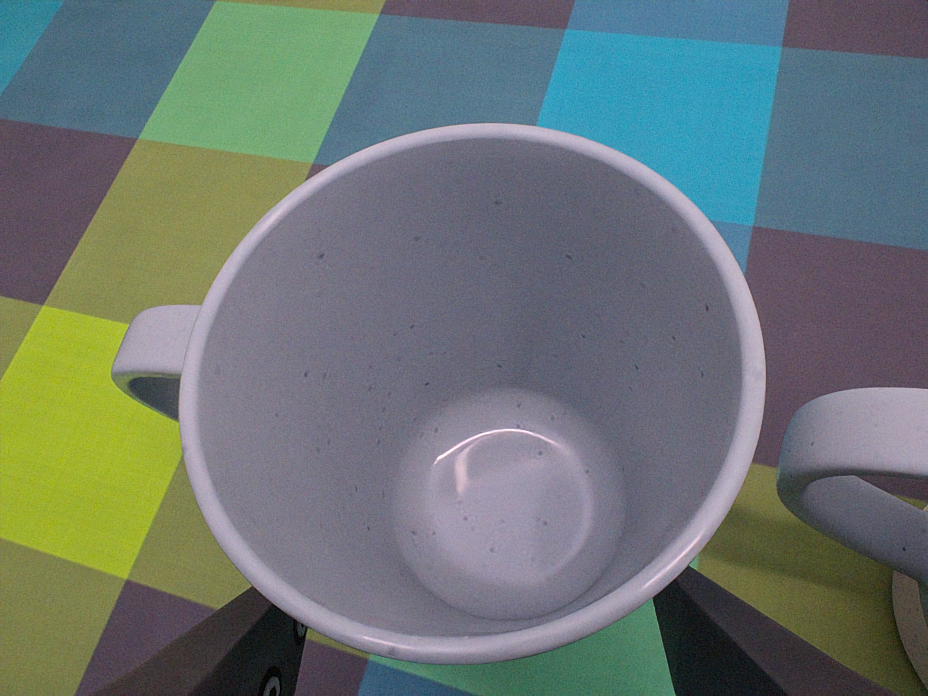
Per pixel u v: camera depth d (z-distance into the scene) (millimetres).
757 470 175
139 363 116
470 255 136
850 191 203
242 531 91
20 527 200
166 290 226
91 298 229
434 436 182
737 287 92
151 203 242
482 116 235
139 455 203
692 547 80
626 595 79
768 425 179
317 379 135
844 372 182
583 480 175
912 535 131
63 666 182
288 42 265
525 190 118
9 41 291
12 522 201
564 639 78
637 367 136
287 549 102
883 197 201
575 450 177
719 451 91
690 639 103
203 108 257
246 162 243
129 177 249
